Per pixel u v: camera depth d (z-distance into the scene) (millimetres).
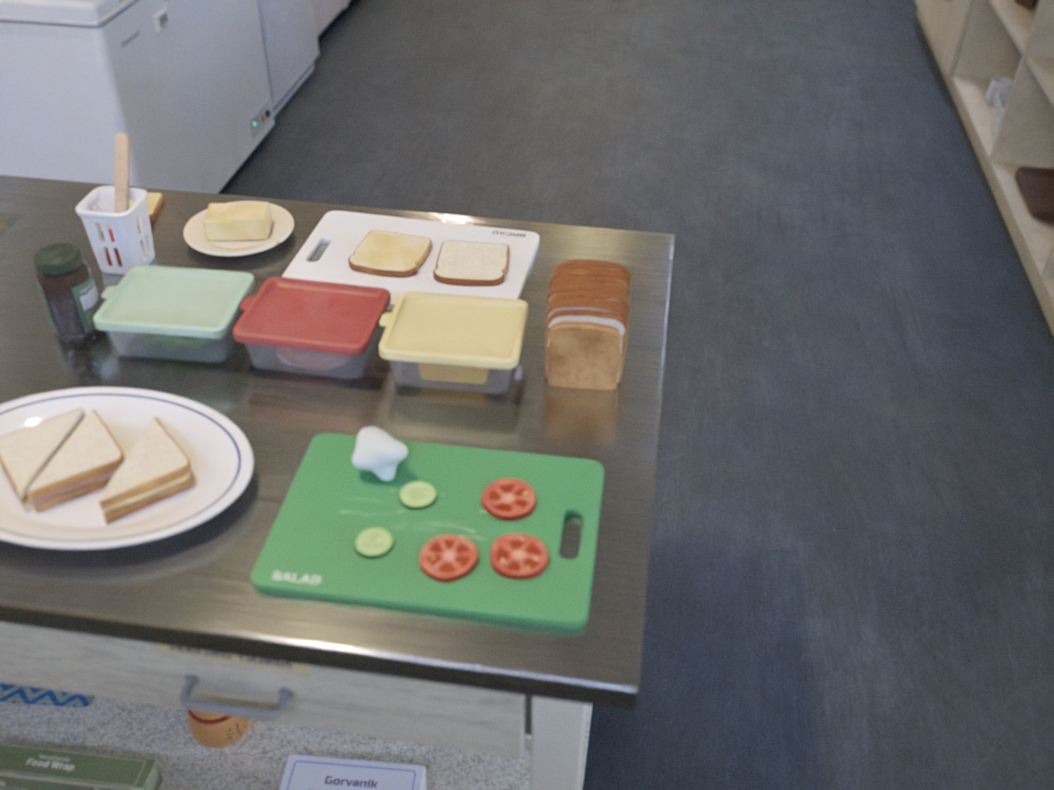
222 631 1057
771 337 3037
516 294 1533
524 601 1078
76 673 1202
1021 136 3641
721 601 2256
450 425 1315
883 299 3205
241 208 1654
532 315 1512
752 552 2370
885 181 3829
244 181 3754
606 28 5062
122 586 1101
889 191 3767
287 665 1127
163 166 3171
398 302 1410
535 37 4950
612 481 1239
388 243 1617
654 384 1388
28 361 1407
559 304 1337
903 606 2252
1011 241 3497
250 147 3817
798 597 2268
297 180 3766
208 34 3378
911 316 3134
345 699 1151
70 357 1416
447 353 1320
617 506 1206
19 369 1393
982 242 3489
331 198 3663
